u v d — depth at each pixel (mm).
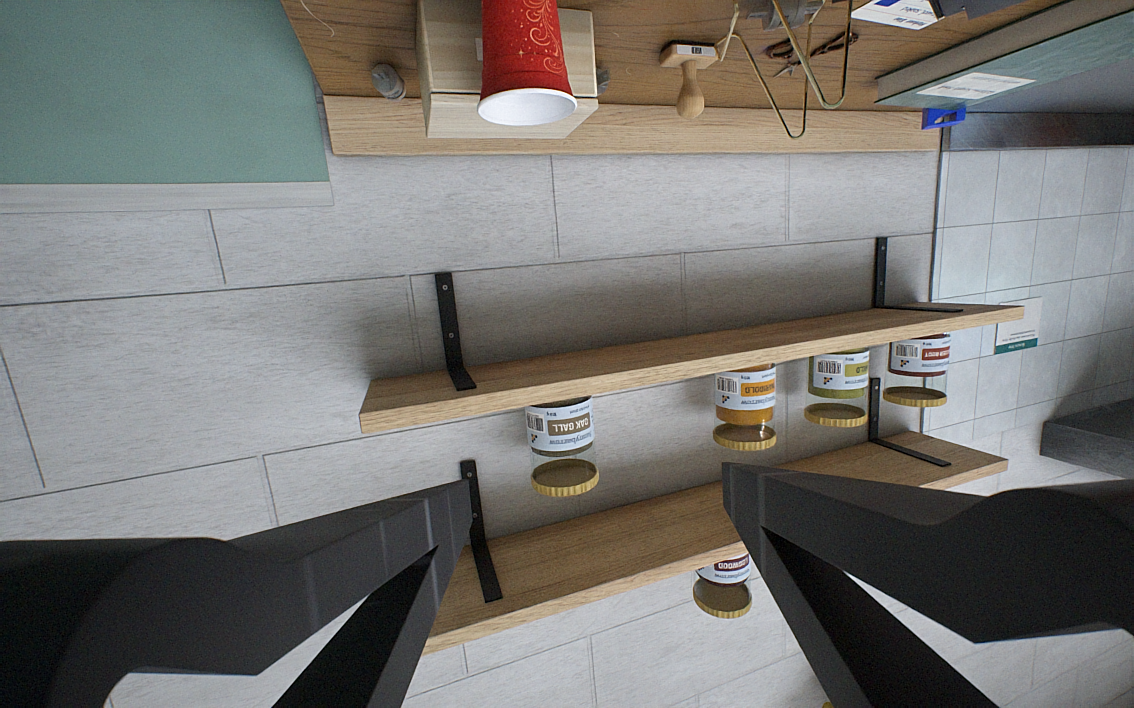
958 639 1240
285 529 66
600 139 705
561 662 846
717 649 967
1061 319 1161
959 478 848
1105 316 1217
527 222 706
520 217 701
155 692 638
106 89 529
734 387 731
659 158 760
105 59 526
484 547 732
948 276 1011
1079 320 1185
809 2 437
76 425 566
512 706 826
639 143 726
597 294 760
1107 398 1278
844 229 907
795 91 719
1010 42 558
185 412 600
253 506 642
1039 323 1132
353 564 63
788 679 1051
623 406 807
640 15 457
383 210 639
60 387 556
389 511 75
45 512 570
